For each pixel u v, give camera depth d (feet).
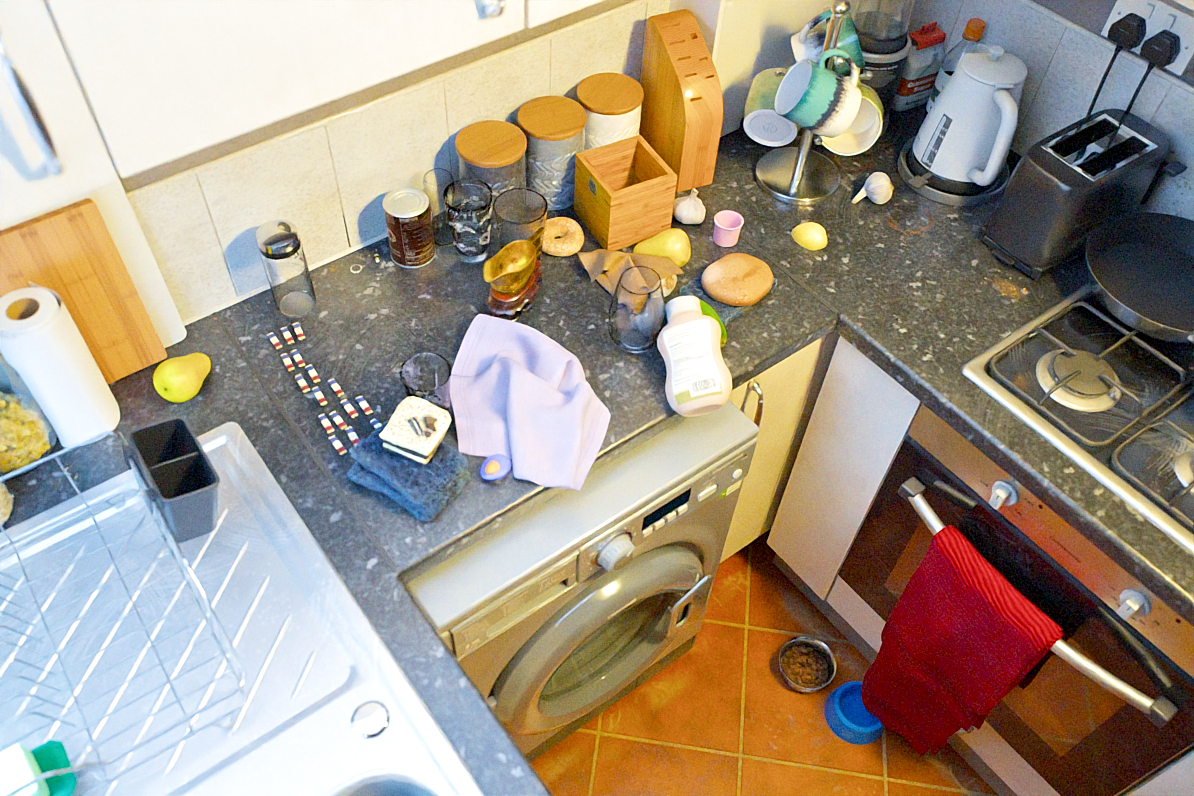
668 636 5.974
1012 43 5.913
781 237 5.700
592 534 4.713
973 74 5.444
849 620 6.876
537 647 5.125
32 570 4.322
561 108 5.542
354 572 4.309
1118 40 5.225
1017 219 5.370
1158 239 5.472
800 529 6.814
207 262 5.033
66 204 4.340
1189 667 4.568
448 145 5.494
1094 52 5.532
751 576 7.689
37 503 4.499
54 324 4.175
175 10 3.044
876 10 6.147
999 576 5.107
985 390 5.007
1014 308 5.378
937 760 6.828
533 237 5.170
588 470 4.658
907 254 5.630
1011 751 6.031
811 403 6.146
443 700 3.960
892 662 6.323
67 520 4.457
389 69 3.661
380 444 4.564
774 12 5.776
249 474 4.619
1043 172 5.138
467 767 3.798
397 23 3.550
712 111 5.559
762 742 6.885
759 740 6.893
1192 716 4.675
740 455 5.160
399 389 4.950
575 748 6.835
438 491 4.414
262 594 4.270
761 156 6.160
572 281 5.447
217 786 3.747
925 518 5.388
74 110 3.061
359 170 5.227
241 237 5.056
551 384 4.872
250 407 4.863
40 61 2.906
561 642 5.107
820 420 6.028
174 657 4.085
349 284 5.402
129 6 2.954
